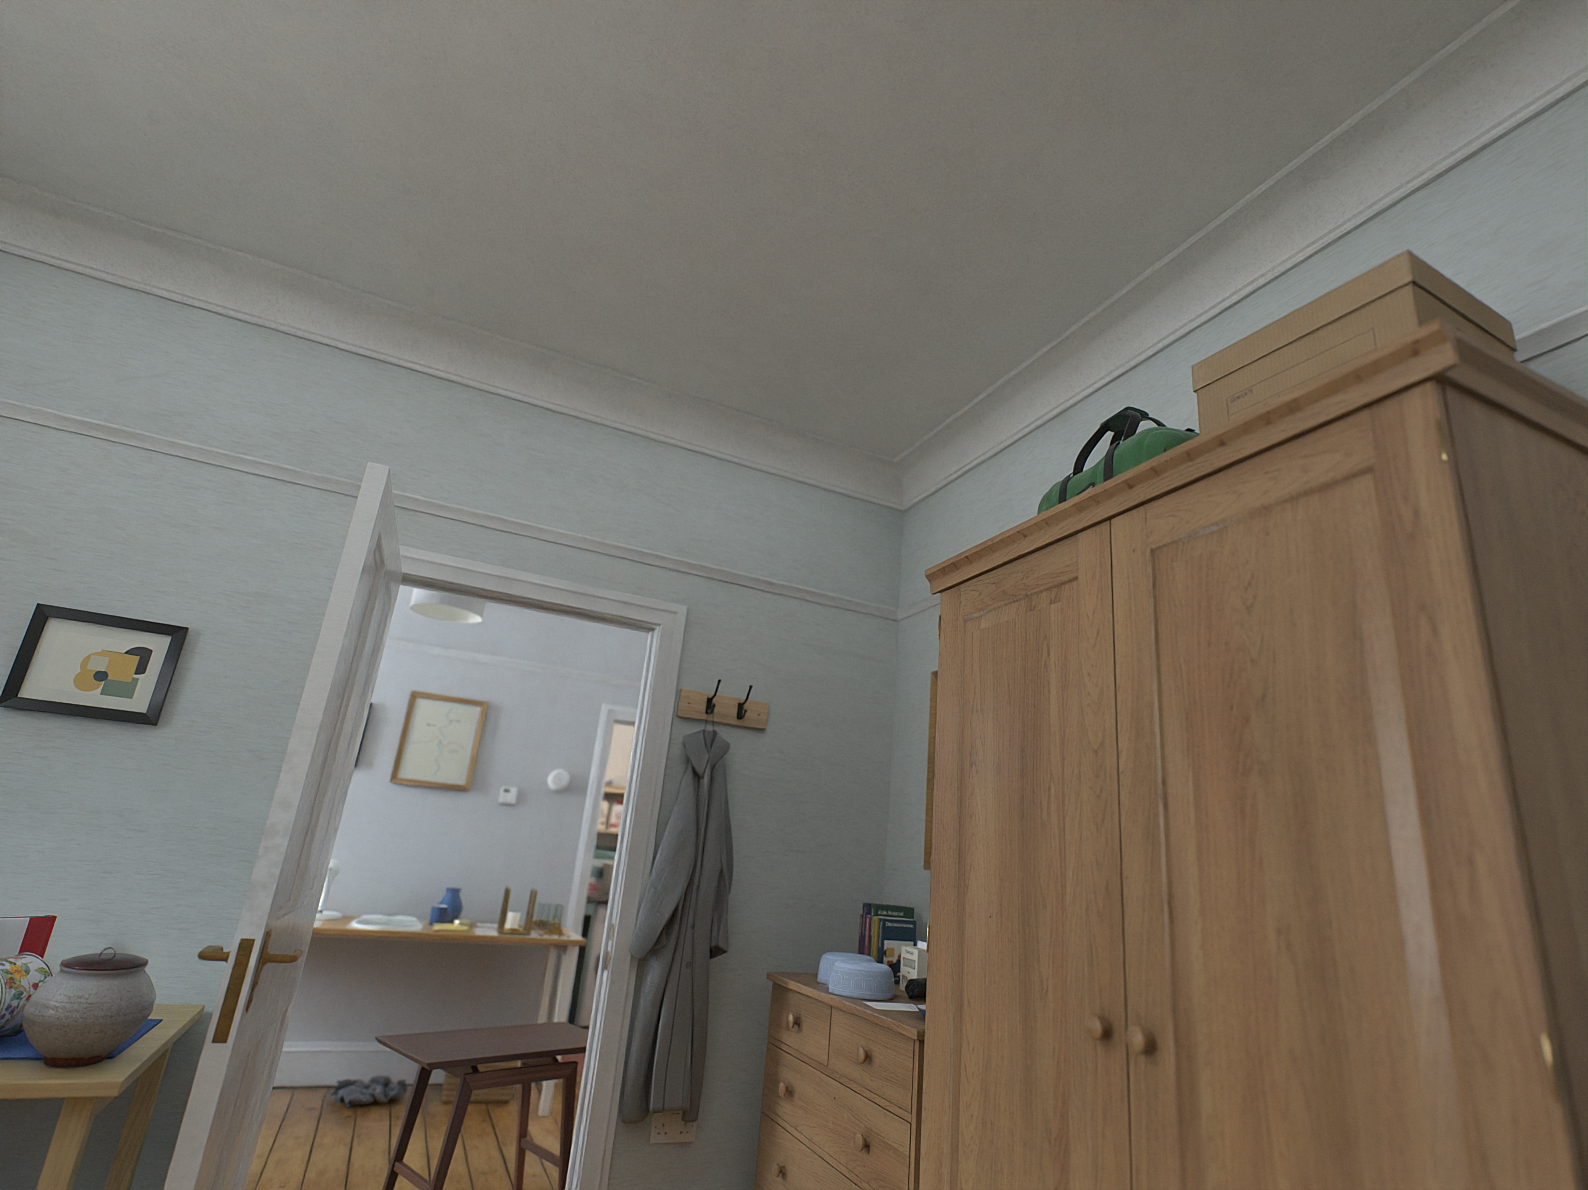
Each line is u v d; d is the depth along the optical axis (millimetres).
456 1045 2883
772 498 3320
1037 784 1614
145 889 2192
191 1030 2162
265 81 1951
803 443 3344
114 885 2168
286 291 2658
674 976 2597
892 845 3118
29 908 2088
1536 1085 849
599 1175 2455
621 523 3019
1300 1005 1077
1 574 2227
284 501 2563
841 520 3437
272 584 2493
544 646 5170
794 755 3084
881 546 3492
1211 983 1196
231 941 2242
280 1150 3313
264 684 2421
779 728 3085
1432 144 1745
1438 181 1746
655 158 2066
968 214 2150
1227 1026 1161
